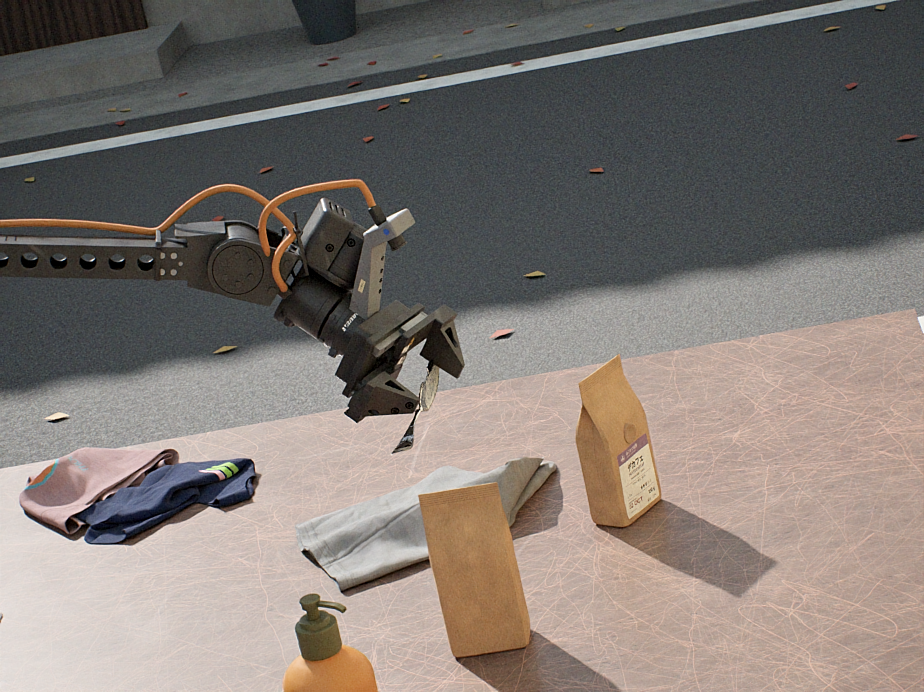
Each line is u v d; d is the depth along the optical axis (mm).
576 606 2385
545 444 2801
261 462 2941
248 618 2522
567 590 2423
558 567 2479
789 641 2225
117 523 2839
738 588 2348
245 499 2832
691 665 2220
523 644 2319
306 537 2681
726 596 2337
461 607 2309
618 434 2510
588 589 2415
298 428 3026
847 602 2273
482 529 2291
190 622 2544
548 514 2611
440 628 2403
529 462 2660
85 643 2551
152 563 2716
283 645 2443
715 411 2787
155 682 2426
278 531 2726
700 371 2917
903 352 2837
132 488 2906
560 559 2496
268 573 2621
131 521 2833
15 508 2972
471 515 2296
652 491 2565
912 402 2691
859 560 2350
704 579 2382
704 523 2505
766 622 2269
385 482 2796
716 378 2884
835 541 2401
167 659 2471
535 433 2840
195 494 2858
